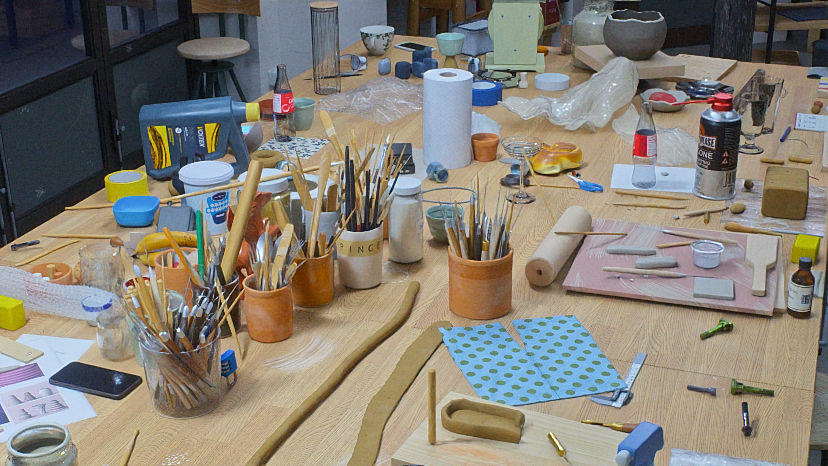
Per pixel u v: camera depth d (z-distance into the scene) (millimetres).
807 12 5242
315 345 2057
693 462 1684
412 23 6281
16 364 2002
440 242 2475
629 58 3514
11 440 1475
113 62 4782
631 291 2198
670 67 3463
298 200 2443
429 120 2879
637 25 3441
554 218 2556
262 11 5303
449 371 1965
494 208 2659
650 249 2353
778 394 1878
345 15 5440
